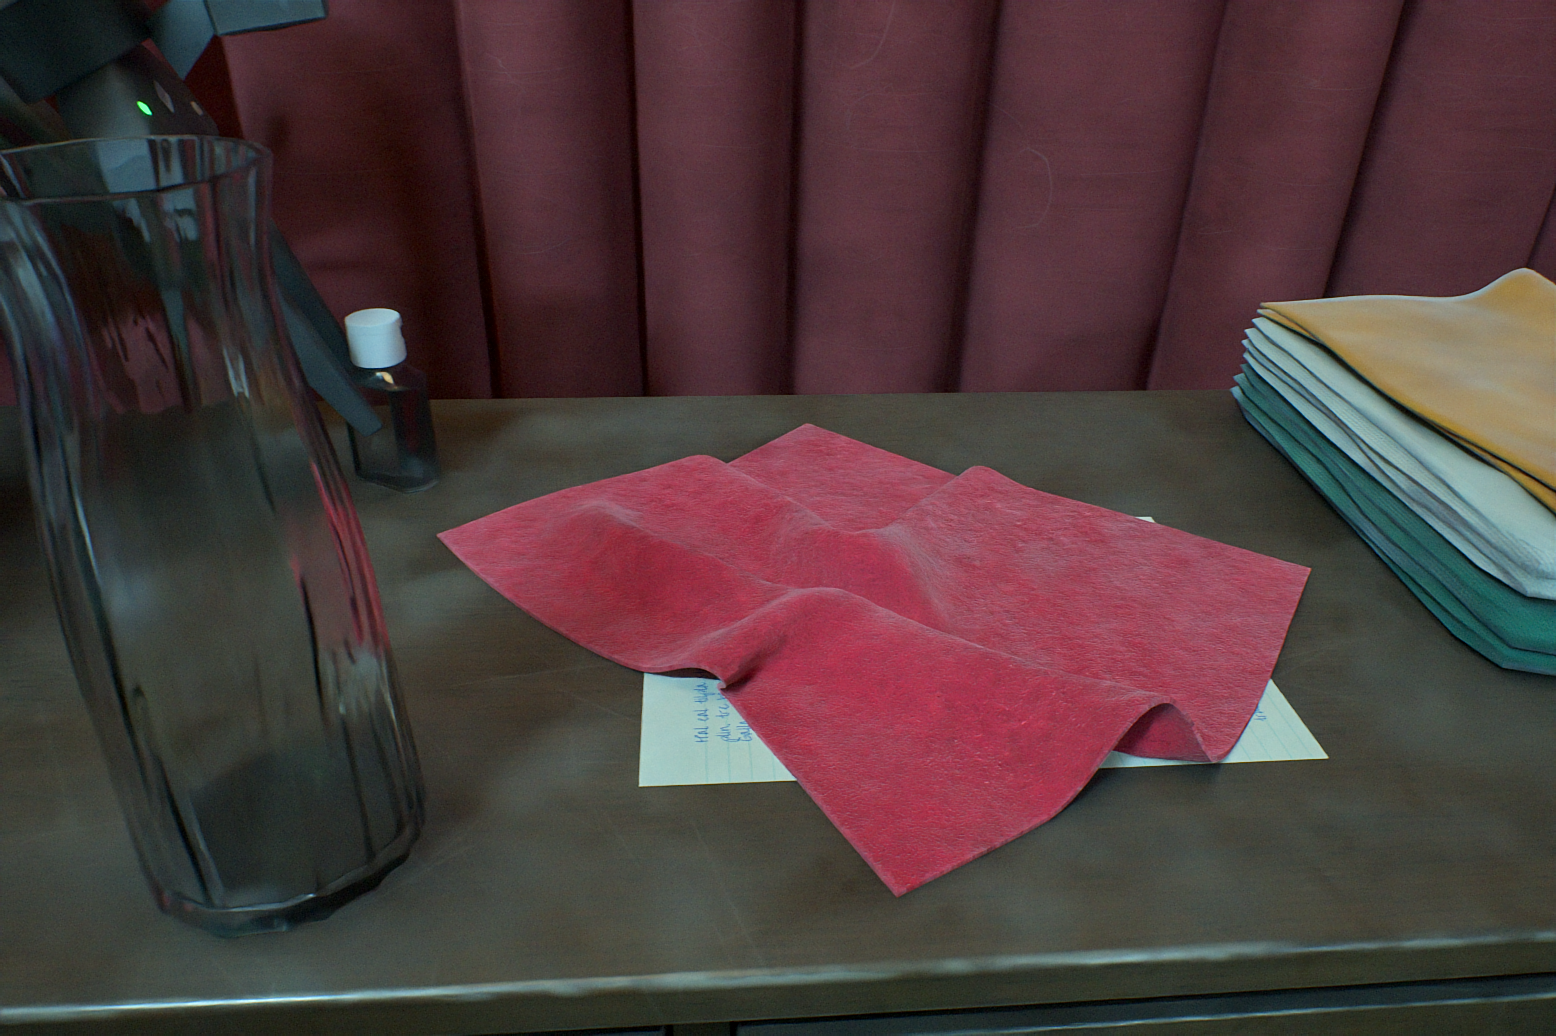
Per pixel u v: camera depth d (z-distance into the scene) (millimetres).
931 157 685
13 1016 285
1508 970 323
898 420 615
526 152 649
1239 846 343
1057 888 327
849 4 644
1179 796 362
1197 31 681
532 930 311
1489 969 322
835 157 693
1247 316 738
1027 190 728
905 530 480
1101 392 655
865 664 404
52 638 424
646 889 324
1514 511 421
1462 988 343
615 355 747
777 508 494
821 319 752
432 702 396
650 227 717
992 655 398
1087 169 713
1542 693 413
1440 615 448
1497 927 318
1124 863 336
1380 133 729
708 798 357
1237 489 551
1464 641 434
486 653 422
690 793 359
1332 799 362
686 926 313
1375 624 450
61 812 346
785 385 816
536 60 624
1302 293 724
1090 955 307
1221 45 719
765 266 712
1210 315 761
